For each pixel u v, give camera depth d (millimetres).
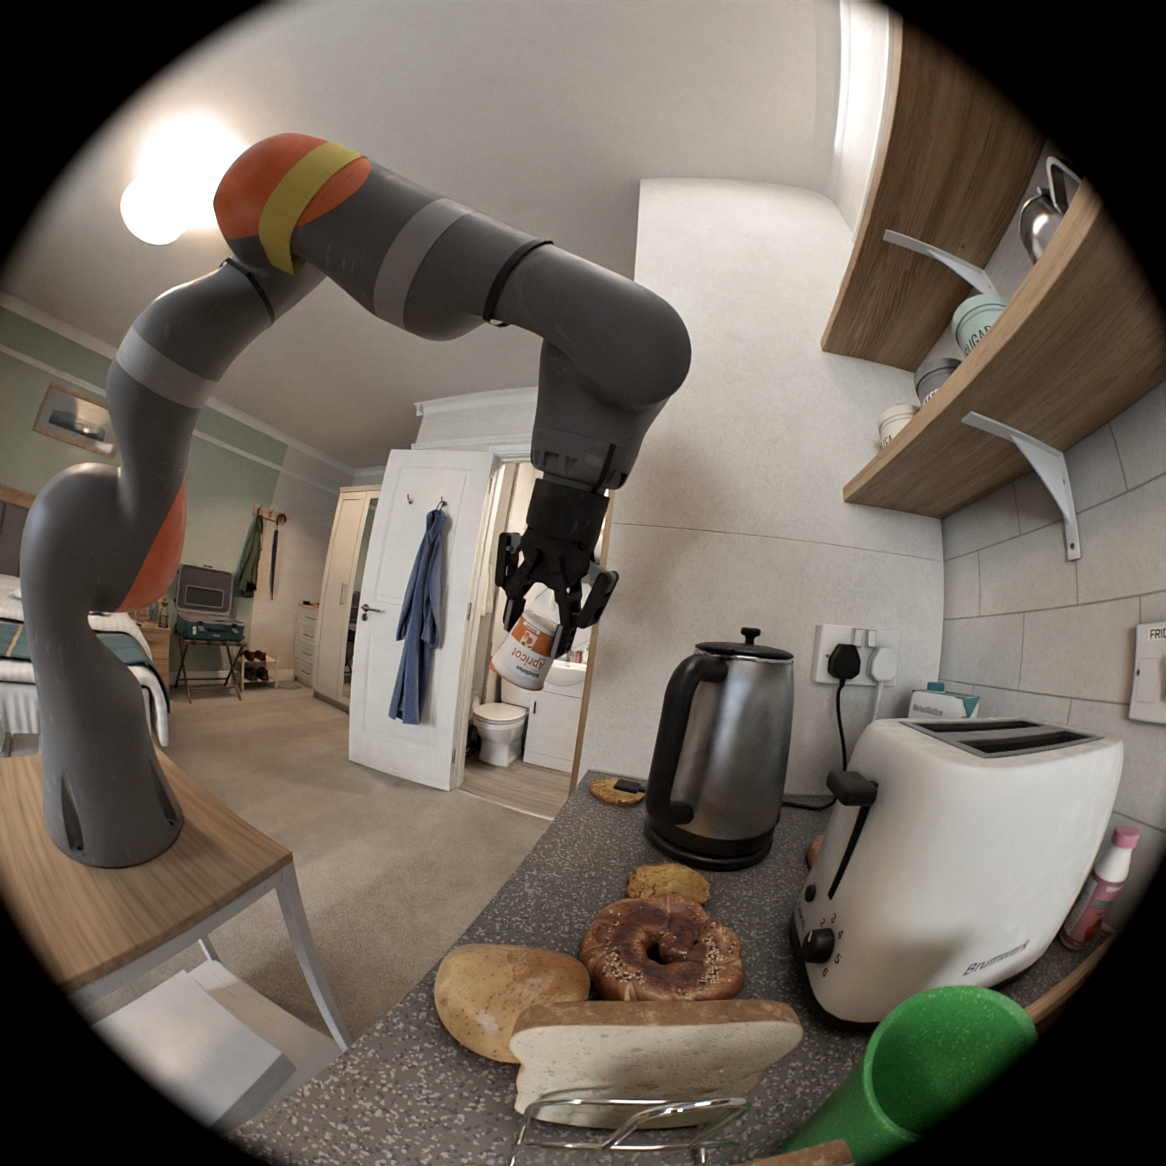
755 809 295
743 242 602
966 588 365
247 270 190
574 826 374
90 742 134
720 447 569
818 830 344
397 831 1409
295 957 509
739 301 589
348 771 1847
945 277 237
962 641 363
